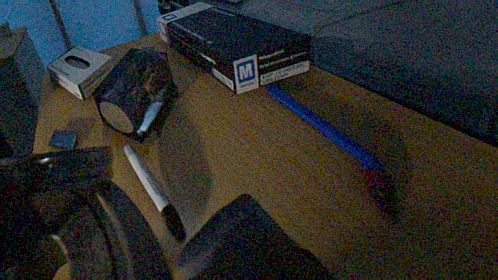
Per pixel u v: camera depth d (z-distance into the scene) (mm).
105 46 1573
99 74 476
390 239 173
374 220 185
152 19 1500
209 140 292
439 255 160
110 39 1555
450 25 412
